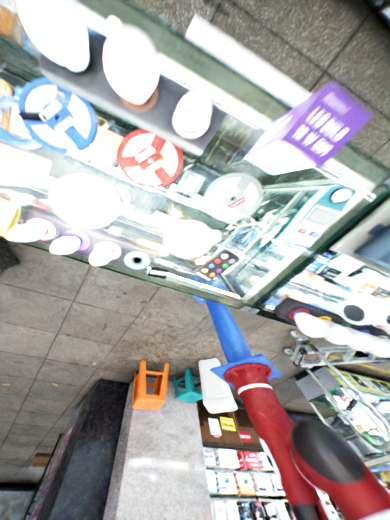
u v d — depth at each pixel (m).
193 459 1.790
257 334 2.016
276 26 0.848
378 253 0.381
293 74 0.935
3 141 0.287
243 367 0.786
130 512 1.361
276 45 0.879
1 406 2.678
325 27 0.855
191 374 2.268
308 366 1.901
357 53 0.903
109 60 0.190
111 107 0.269
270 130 0.287
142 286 1.613
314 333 0.431
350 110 0.210
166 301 1.715
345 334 0.448
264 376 0.769
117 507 1.359
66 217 0.256
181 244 0.324
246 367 0.778
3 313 1.723
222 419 2.507
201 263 0.448
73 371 2.269
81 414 2.210
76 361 2.162
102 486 1.578
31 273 1.503
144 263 0.401
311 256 0.456
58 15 0.172
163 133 0.287
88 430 1.872
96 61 0.239
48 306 1.697
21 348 2.001
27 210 0.336
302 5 0.818
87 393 2.566
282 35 0.863
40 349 2.022
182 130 0.280
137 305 1.729
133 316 1.804
